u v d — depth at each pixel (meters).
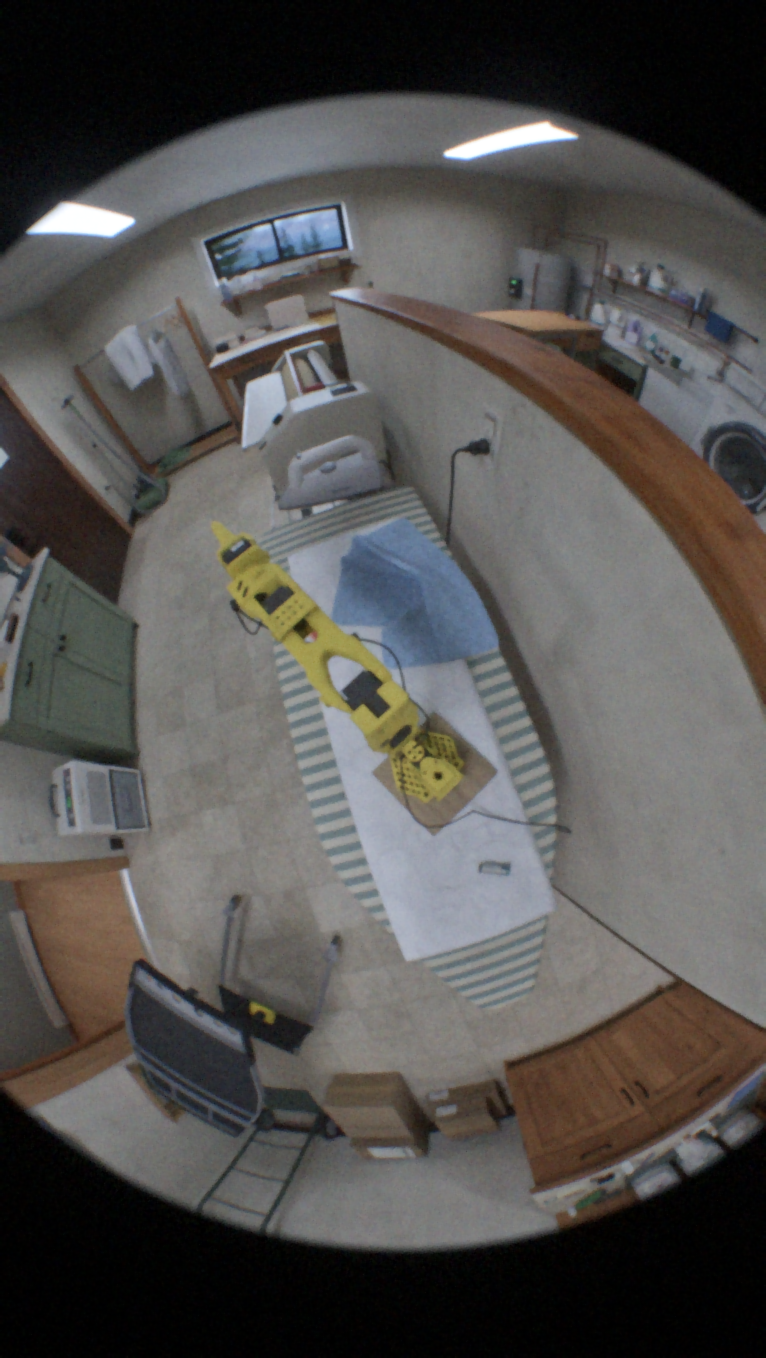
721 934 0.201
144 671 1.628
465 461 0.610
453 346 0.386
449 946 0.399
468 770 0.486
